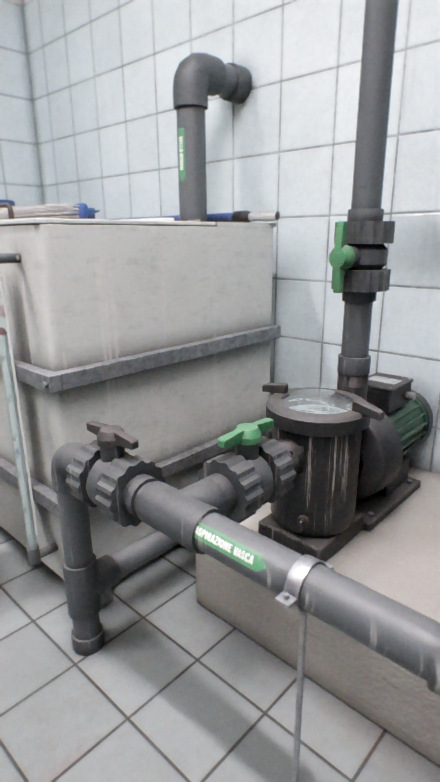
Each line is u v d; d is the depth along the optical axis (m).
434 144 1.288
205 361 1.448
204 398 1.477
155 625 1.258
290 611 1.091
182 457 1.416
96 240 1.107
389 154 1.370
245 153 1.693
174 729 0.992
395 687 0.942
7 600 1.349
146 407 1.317
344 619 0.589
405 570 1.055
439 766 0.916
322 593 0.611
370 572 1.050
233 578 1.201
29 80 2.457
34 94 2.466
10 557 1.530
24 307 1.126
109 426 0.914
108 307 1.166
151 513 0.813
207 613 1.297
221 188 1.799
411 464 1.538
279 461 0.932
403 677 0.924
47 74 2.355
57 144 2.430
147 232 1.204
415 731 0.933
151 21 1.843
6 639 1.218
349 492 1.067
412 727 0.936
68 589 1.118
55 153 2.460
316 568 0.640
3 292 1.101
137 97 1.983
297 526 1.080
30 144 2.523
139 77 1.951
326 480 1.032
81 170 2.346
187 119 1.489
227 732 0.986
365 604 0.582
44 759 0.937
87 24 2.085
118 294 1.179
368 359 1.138
